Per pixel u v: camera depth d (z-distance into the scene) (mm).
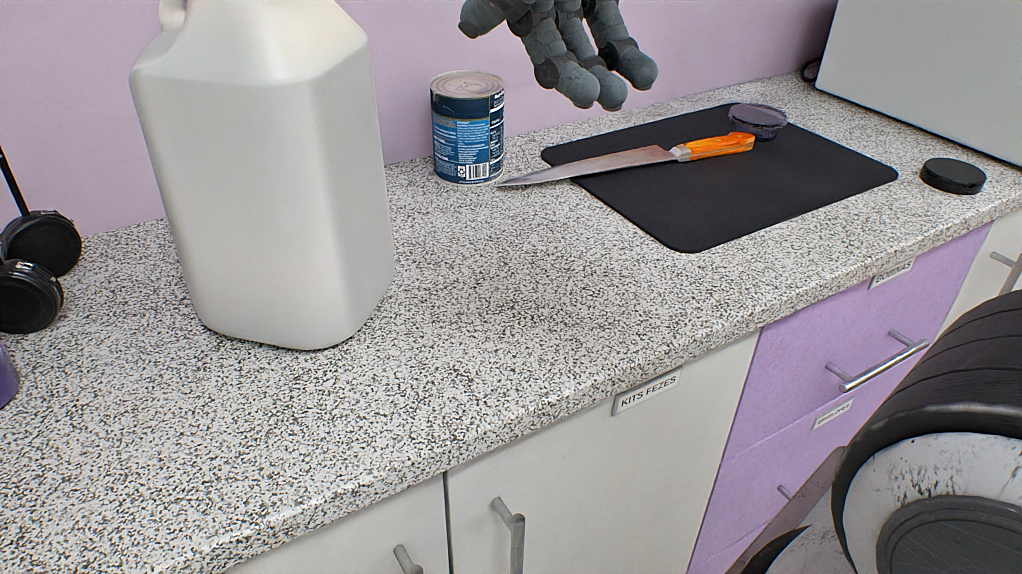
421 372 553
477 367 558
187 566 419
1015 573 189
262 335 553
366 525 524
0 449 480
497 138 798
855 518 234
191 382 539
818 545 317
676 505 818
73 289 636
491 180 822
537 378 549
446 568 618
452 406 522
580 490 673
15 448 481
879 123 999
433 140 810
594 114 1002
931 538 205
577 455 635
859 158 889
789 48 1153
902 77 968
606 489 701
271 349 572
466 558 627
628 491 730
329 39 468
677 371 646
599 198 791
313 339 548
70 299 623
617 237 726
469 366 559
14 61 607
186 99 447
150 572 407
